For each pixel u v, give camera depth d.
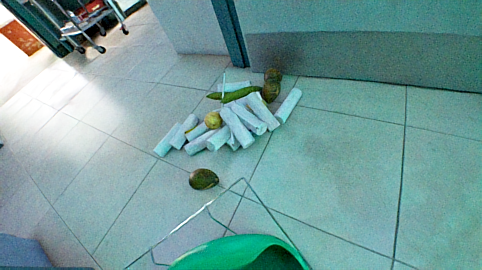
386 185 0.468
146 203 0.627
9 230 0.730
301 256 0.356
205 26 0.929
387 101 0.606
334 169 0.529
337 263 0.407
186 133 0.691
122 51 1.553
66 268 0.466
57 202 0.744
